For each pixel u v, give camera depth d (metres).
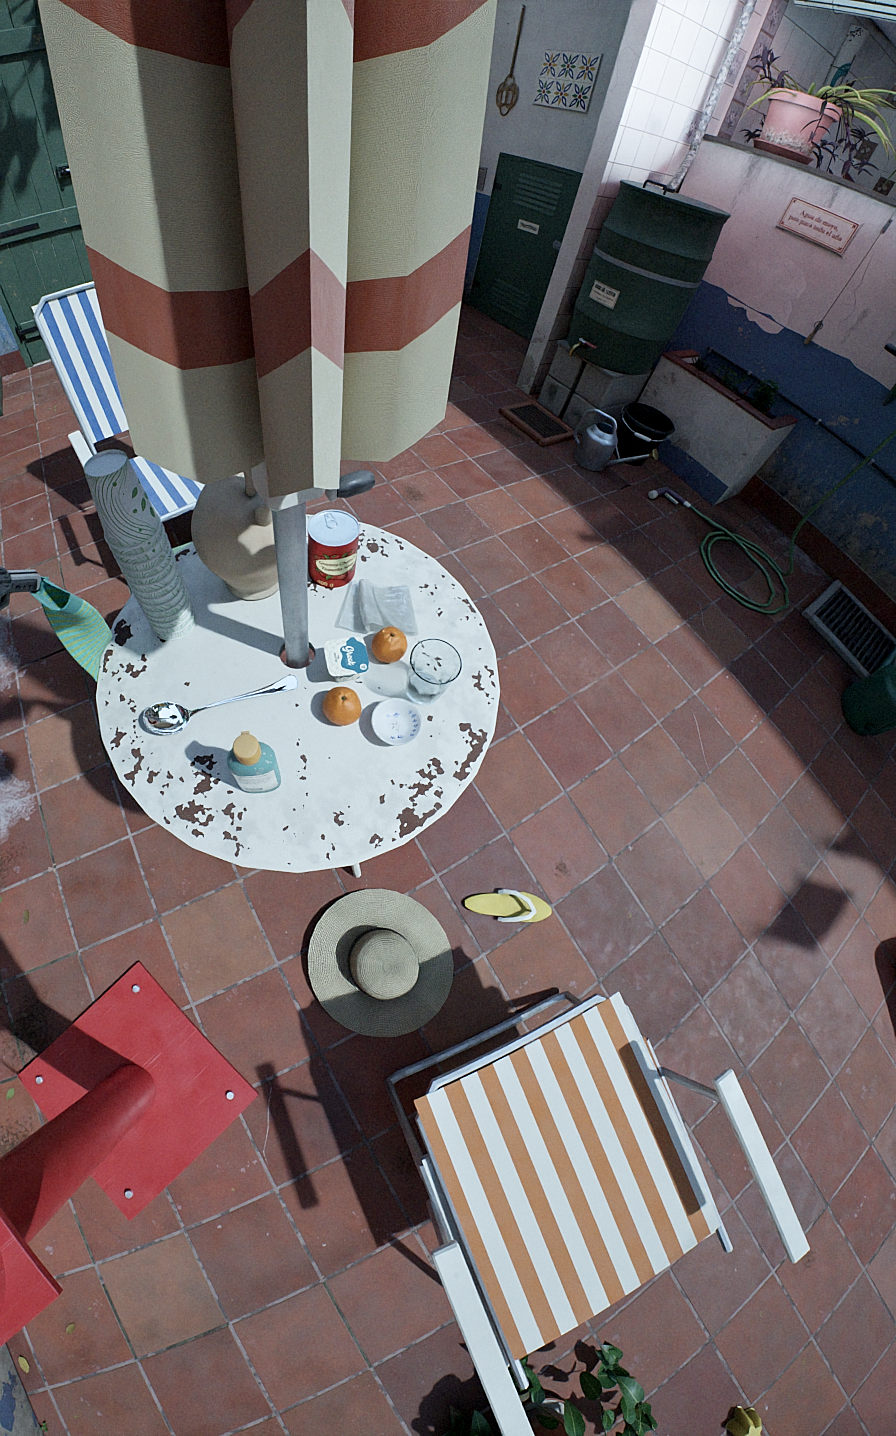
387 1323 0.646
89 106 0.145
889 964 0.985
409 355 0.289
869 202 1.080
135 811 1.295
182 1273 0.698
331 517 0.763
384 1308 0.665
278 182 0.161
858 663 1.563
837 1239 0.619
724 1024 0.966
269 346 0.234
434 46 0.144
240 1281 0.695
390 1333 0.633
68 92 0.139
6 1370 0.515
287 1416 0.527
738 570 1.866
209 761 0.654
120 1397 0.527
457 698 0.712
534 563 1.828
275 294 0.206
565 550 1.876
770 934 1.081
